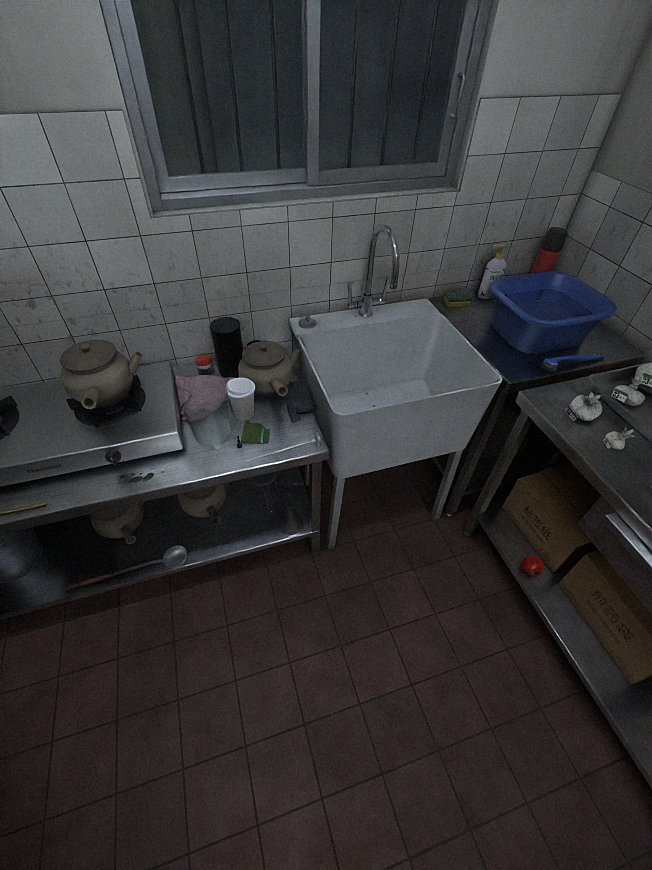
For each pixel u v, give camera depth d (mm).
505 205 1555
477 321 1630
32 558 1568
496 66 1239
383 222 1459
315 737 1415
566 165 1517
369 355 1684
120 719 1438
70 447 1193
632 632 1312
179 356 1587
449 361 1639
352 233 1453
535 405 1305
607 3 1213
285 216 1348
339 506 1656
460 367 1577
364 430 1328
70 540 1672
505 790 1332
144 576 1577
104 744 1390
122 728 1421
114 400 1235
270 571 1812
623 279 1530
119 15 1005
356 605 1720
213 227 1306
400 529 1967
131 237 1257
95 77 1003
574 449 1186
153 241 1282
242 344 1510
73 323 1385
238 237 1349
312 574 1807
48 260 1233
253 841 1240
